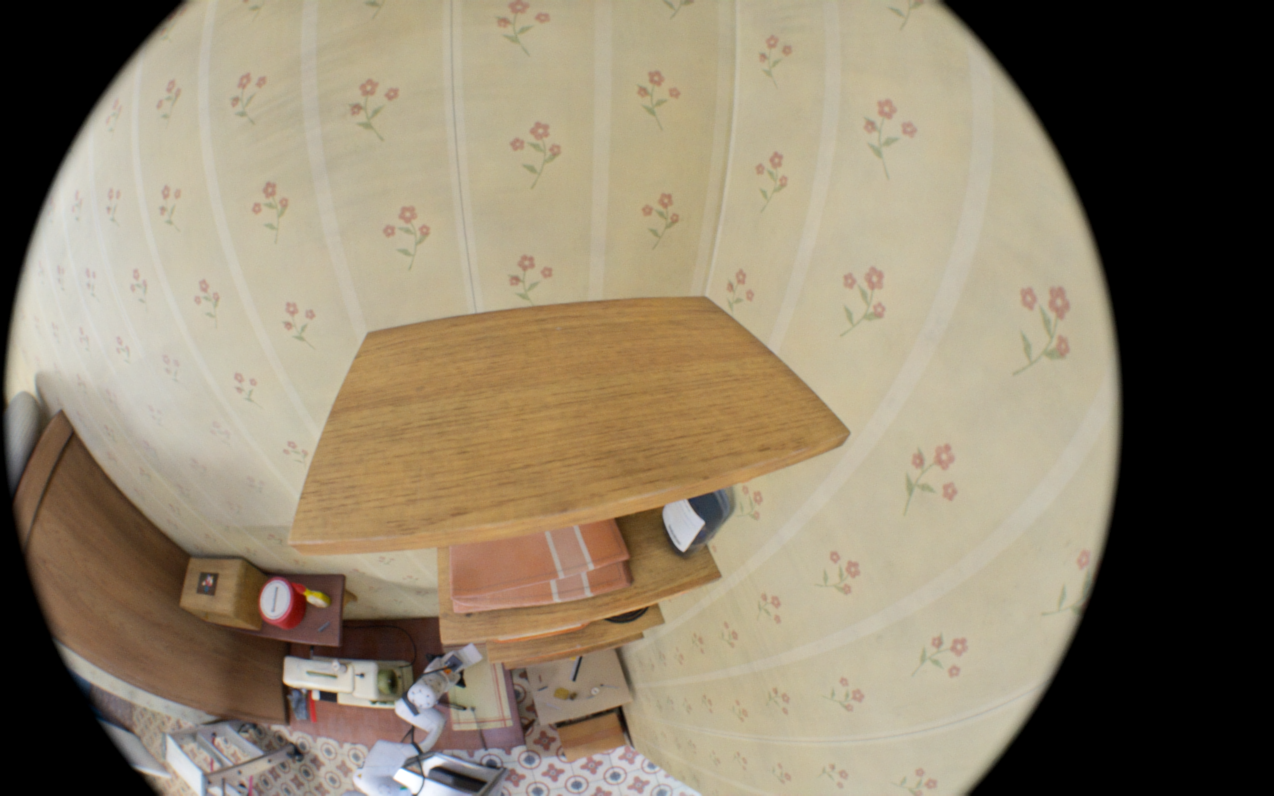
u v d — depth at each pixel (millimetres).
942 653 81
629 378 249
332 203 221
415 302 314
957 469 107
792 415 218
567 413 221
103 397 185
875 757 86
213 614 419
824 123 139
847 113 114
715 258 343
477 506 168
